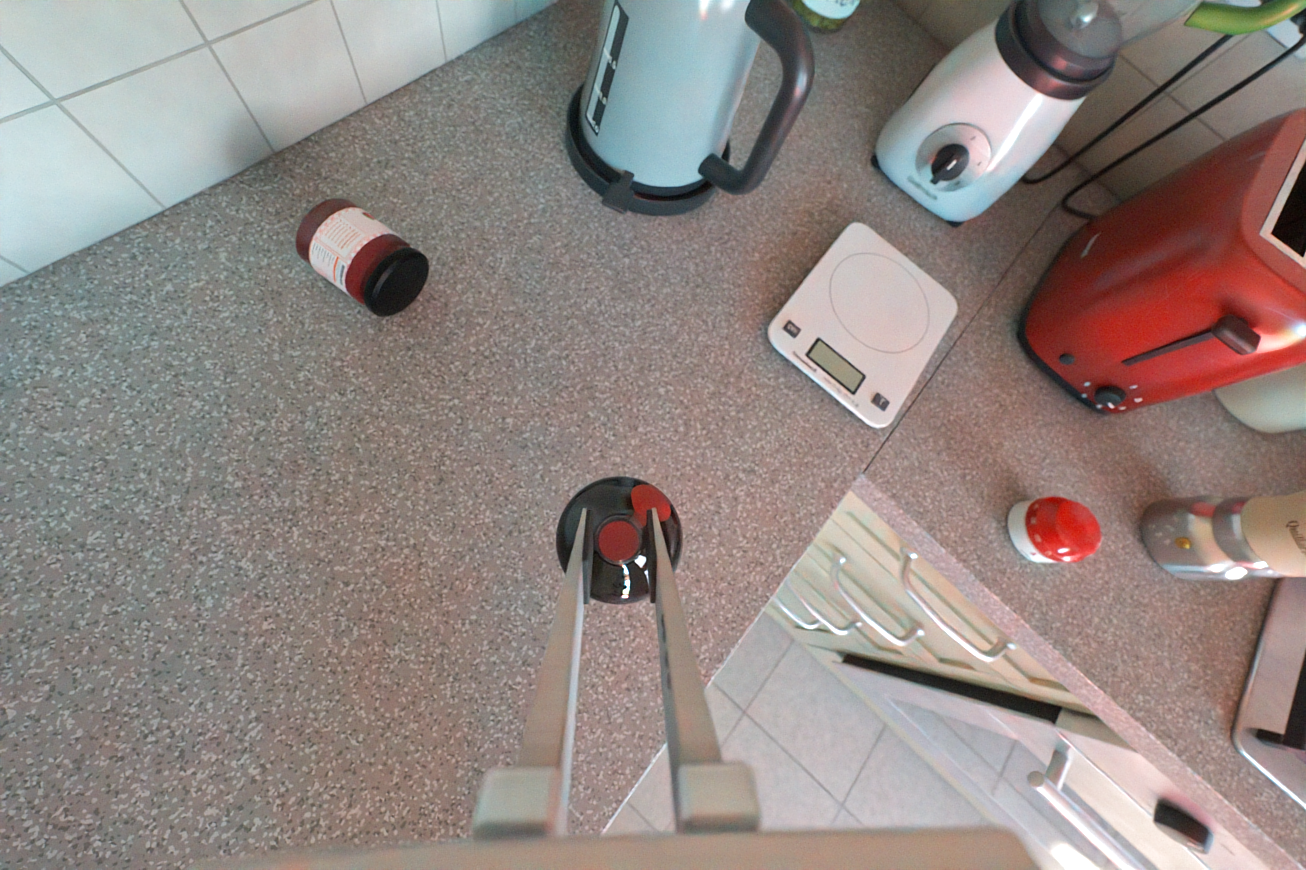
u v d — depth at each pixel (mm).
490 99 549
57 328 403
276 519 398
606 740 406
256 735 361
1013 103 529
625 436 479
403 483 426
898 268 587
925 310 578
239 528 392
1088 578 549
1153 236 515
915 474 537
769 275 566
